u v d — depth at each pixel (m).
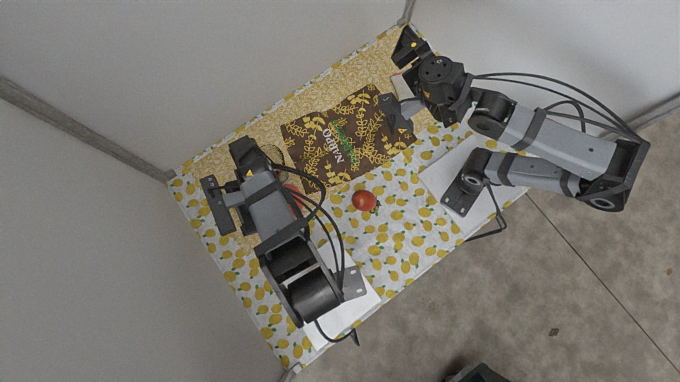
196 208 0.985
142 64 0.651
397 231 0.971
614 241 1.749
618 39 0.633
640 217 1.776
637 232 1.759
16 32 0.482
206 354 0.579
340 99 1.060
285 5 0.755
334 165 0.998
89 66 0.589
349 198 0.992
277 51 0.865
